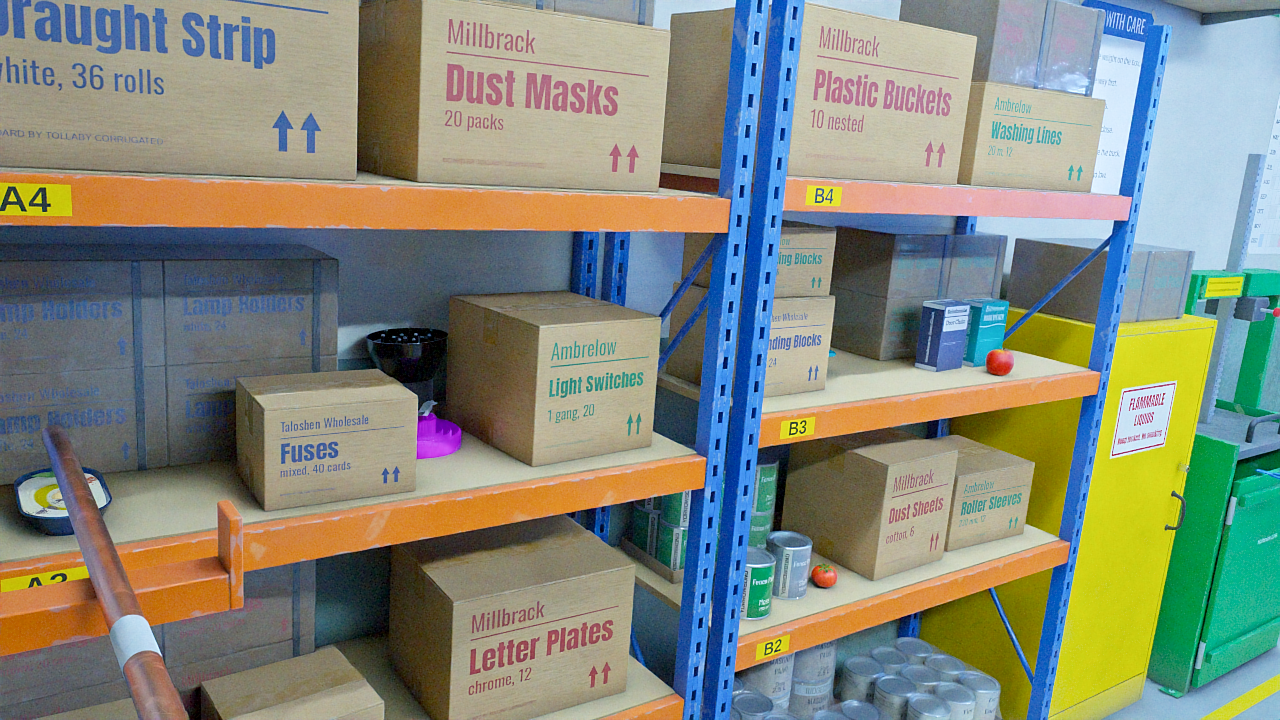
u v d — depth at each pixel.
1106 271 2.463
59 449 0.919
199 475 1.487
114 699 1.524
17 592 0.694
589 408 1.683
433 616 1.697
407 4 1.402
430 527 1.467
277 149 1.271
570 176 1.541
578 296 1.905
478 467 1.615
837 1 2.376
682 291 1.818
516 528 1.940
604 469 1.662
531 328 1.602
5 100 1.094
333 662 1.636
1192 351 2.875
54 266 1.368
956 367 2.385
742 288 1.906
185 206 1.179
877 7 2.457
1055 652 2.671
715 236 1.707
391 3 1.455
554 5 1.492
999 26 2.118
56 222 1.106
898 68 1.886
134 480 1.448
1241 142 3.692
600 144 1.558
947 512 2.374
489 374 1.716
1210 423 3.427
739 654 1.927
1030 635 2.826
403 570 1.812
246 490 1.442
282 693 1.536
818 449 2.354
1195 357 2.894
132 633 0.610
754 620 2.021
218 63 1.210
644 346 1.734
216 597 0.743
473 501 1.501
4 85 1.090
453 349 1.809
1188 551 3.191
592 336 1.655
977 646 2.976
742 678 2.523
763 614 2.030
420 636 1.756
